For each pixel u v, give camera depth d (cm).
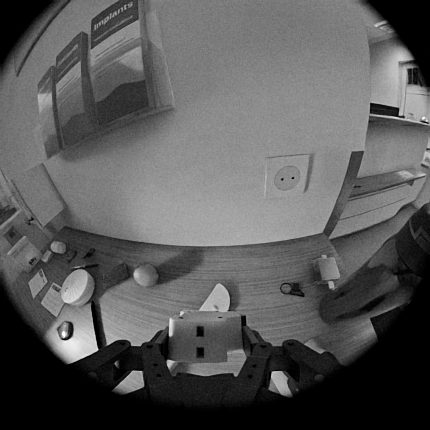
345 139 16.9
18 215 33.4
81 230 44.2
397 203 58.3
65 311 14.0
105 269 28.0
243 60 14.3
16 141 25.2
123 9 8.8
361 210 66.1
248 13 10.5
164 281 25.5
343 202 23.0
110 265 29.4
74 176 28.1
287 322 13.8
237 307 18.7
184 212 28.5
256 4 9.5
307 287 18.2
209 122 19.1
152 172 24.4
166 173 24.2
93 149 23.3
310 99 15.3
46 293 16.1
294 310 15.3
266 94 16.2
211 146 20.9
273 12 9.8
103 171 25.8
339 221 72.7
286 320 14.1
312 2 7.3
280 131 18.5
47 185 29.3
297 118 17.1
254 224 28.3
